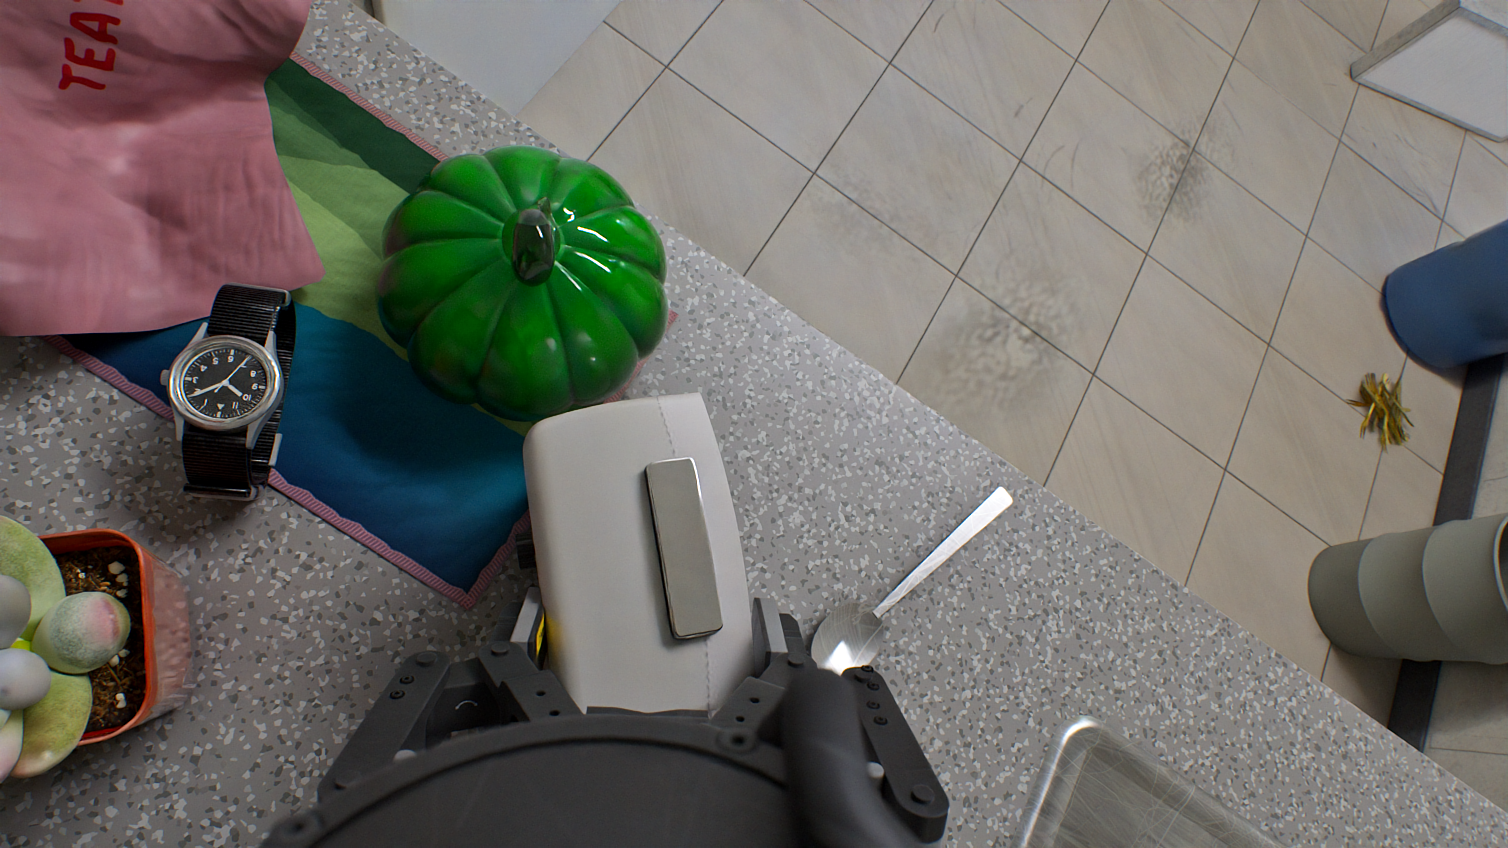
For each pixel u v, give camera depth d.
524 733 0.080
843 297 1.492
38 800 0.286
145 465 0.321
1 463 0.308
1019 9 1.808
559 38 1.360
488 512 0.351
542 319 0.312
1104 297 1.662
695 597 0.251
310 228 0.361
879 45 1.670
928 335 1.521
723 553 0.261
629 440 0.265
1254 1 2.043
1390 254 1.938
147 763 0.297
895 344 1.497
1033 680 0.401
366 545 0.334
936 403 1.488
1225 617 0.442
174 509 0.320
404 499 0.343
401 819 0.069
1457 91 2.047
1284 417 1.712
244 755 0.306
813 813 0.062
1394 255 1.942
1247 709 0.431
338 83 0.381
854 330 1.481
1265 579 1.591
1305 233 1.875
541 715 0.195
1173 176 1.805
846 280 1.503
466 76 1.144
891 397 0.420
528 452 0.264
